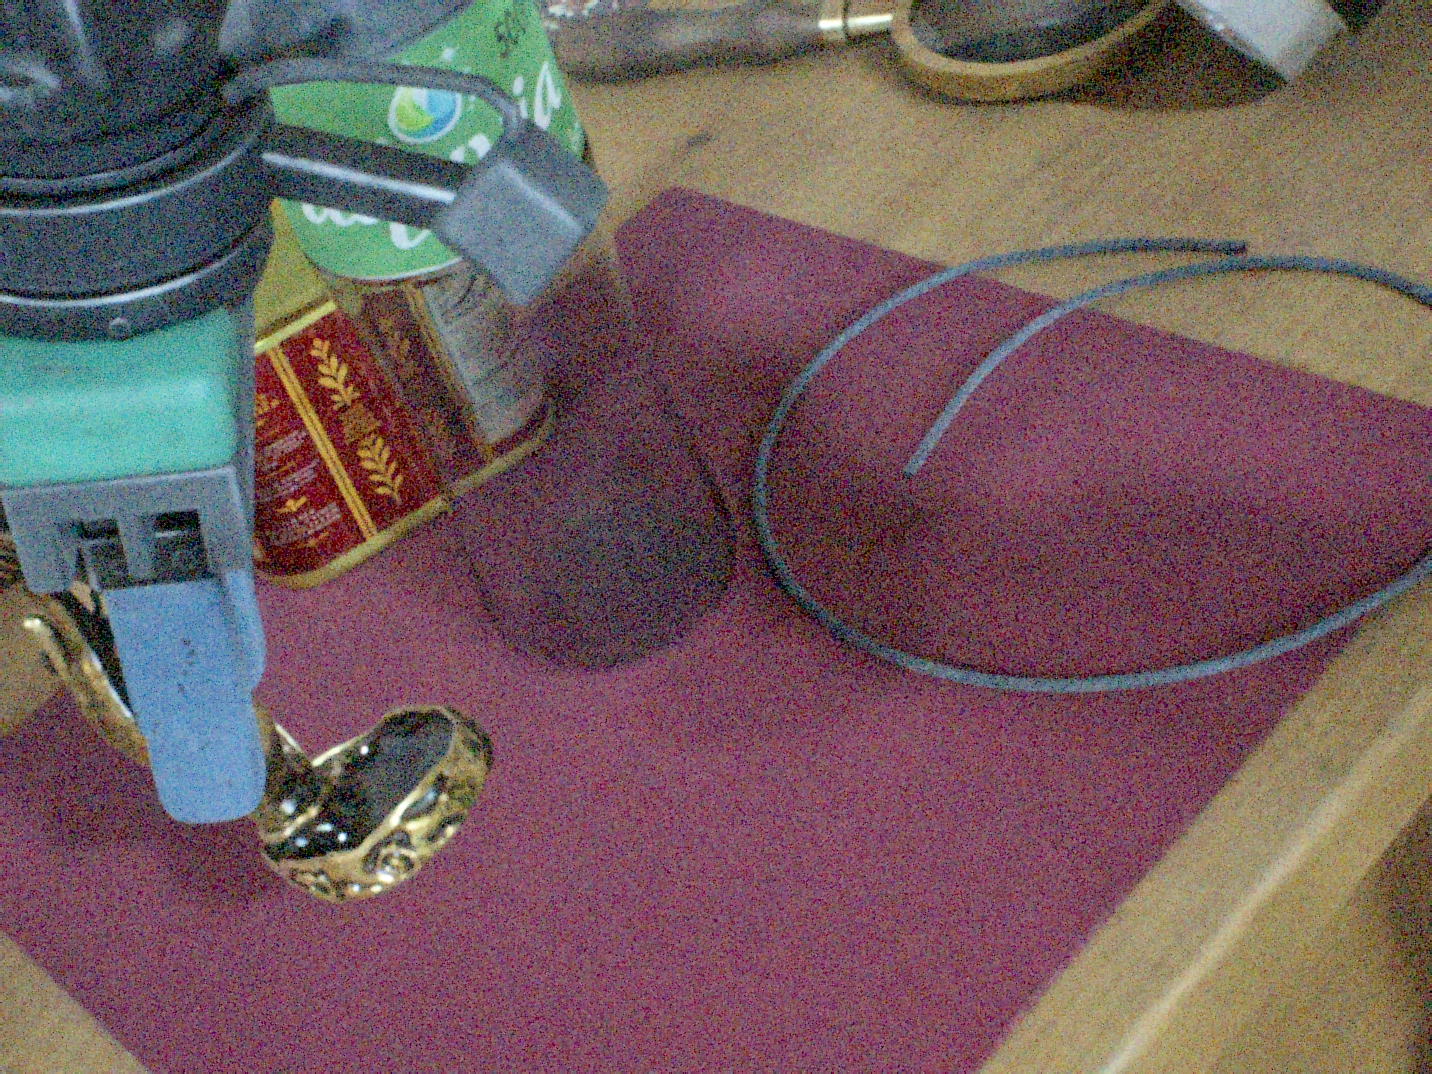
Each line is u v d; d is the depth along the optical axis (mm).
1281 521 494
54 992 509
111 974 503
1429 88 603
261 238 329
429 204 322
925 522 531
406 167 324
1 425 308
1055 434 541
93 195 309
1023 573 507
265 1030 476
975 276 600
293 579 584
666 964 454
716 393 598
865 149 672
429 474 585
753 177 681
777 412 577
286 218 576
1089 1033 414
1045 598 499
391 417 570
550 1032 450
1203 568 491
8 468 312
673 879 471
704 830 479
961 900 443
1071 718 470
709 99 726
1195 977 418
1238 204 592
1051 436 540
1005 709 477
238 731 373
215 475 319
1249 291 563
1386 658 459
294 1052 468
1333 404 517
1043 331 573
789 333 608
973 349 576
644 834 483
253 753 378
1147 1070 414
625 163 712
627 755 504
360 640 566
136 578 329
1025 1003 420
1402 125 595
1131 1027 412
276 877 510
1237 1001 431
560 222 318
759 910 457
